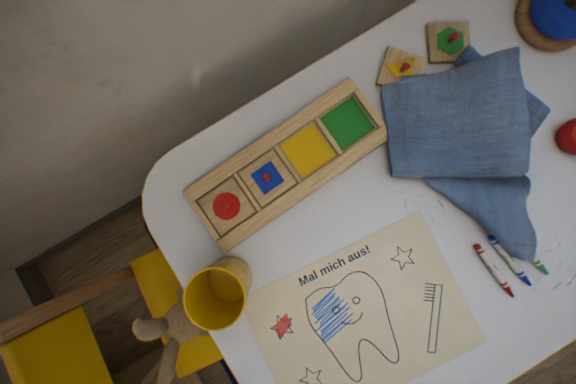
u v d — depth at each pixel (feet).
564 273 1.181
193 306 0.998
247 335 1.178
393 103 1.199
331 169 1.181
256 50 1.506
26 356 1.140
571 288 1.177
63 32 0.840
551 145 1.214
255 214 1.173
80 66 0.985
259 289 1.187
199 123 1.964
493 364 1.162
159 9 0.948
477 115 1.112
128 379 2.356
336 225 1.202
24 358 1.130
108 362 2.841
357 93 1.199
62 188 1.740
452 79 1.164
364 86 1.238
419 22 1.253
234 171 1.184
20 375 1.096
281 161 1.186
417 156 1.159
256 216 1.172
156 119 1.596
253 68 1.668
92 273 2.896
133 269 1.927
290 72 2.014
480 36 1.247
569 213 1.196
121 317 2.866
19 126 1.085
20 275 2.722
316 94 1.238
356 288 1.184
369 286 1.184
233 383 2.811
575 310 1.172
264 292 1.186
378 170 1.215
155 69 1.210
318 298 1.183
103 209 2.531
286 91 1.240
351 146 1.209
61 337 1.304
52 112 1.112
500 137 1.067
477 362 1.163
